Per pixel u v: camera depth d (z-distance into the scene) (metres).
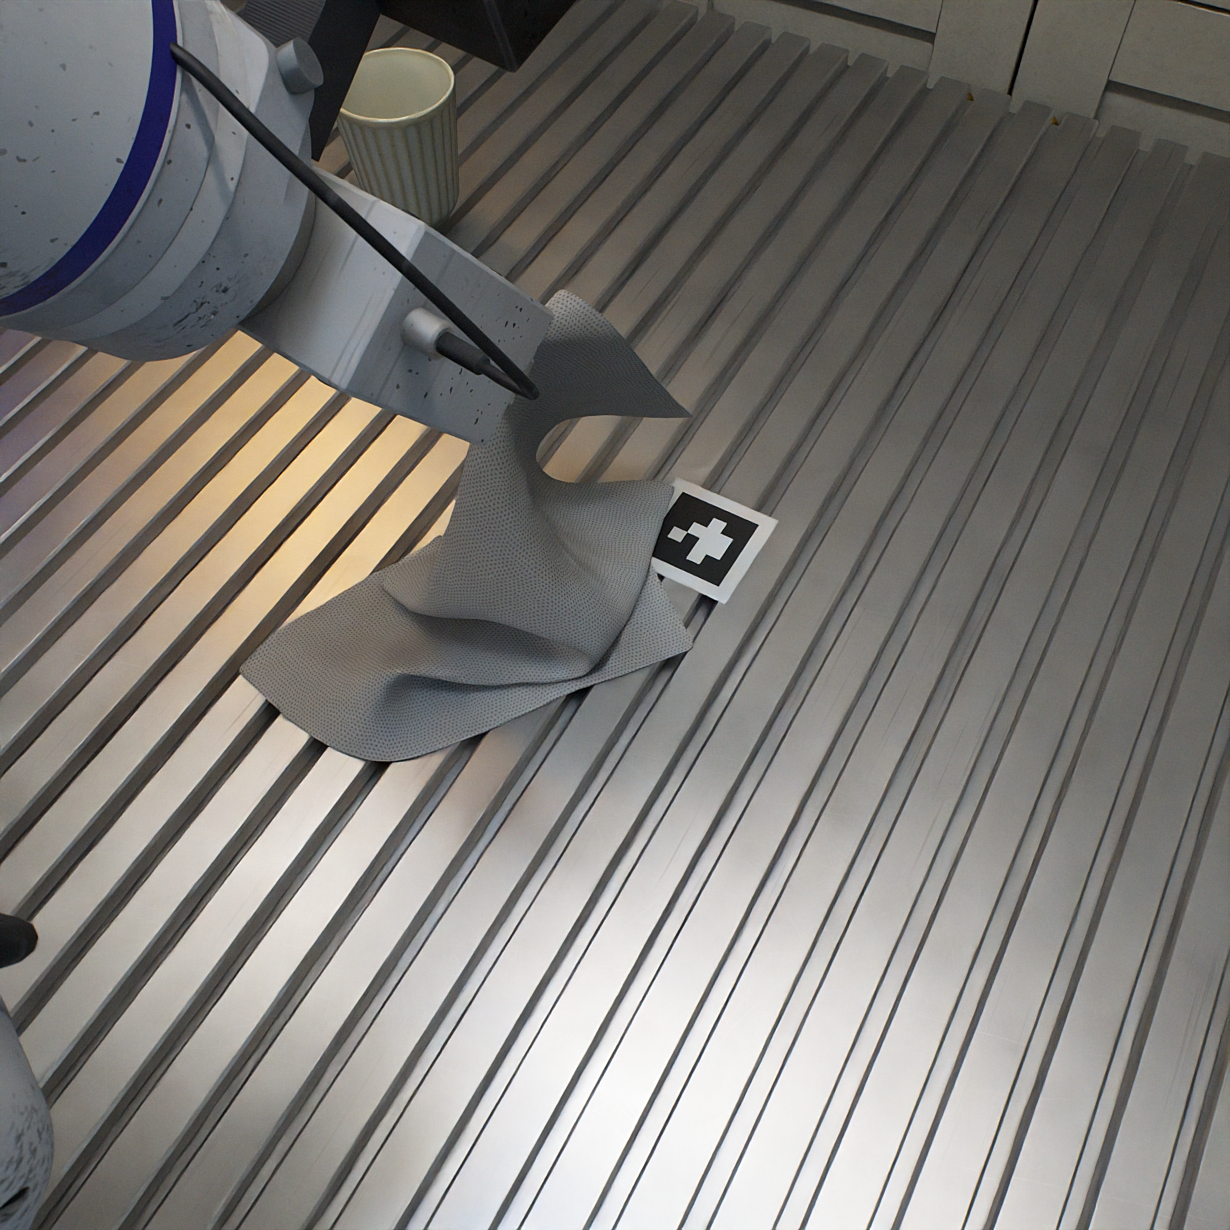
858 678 0.568
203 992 0.493
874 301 0.713
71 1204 0.445
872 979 0.488
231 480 0.641
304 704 0.557
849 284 0.739
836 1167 0.449
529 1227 0.439
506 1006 0.484
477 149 0.817
